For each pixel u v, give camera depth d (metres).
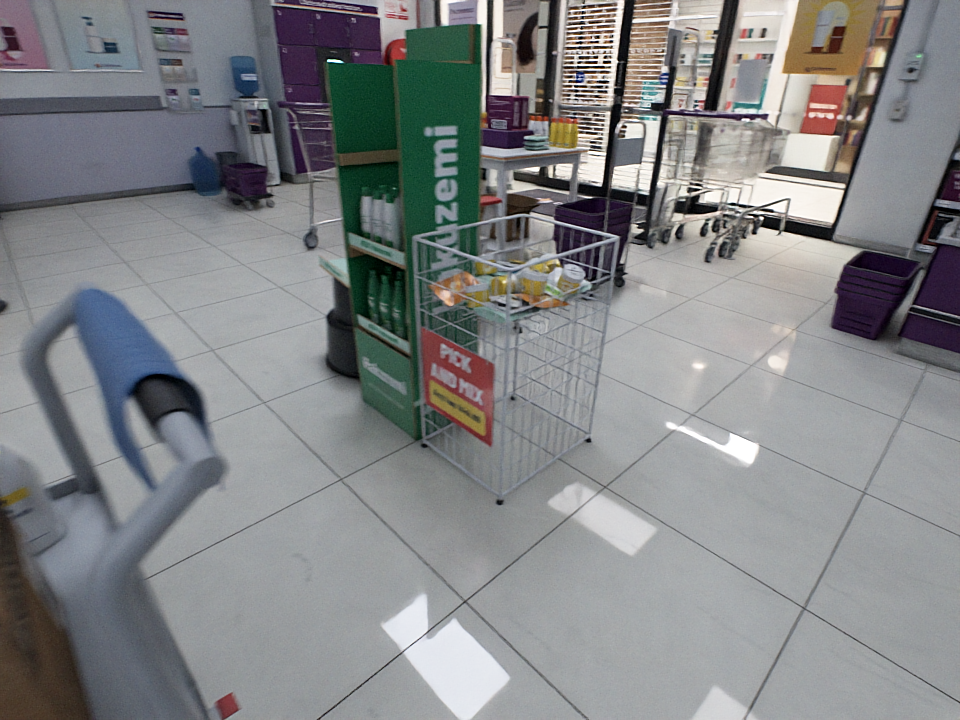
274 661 1.098
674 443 1.823
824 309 3.005
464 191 1.546
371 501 1.536
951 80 3.549
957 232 2.192
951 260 2.205
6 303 2.772
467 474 1.616
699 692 1.060
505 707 1.028
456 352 1.435
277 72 5.681
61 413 0.601
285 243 3.960
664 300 3.065
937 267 2.249
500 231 2.478
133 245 3.846
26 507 0.546
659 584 1.298
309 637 1.150
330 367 2.209
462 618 1.203
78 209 4.905
